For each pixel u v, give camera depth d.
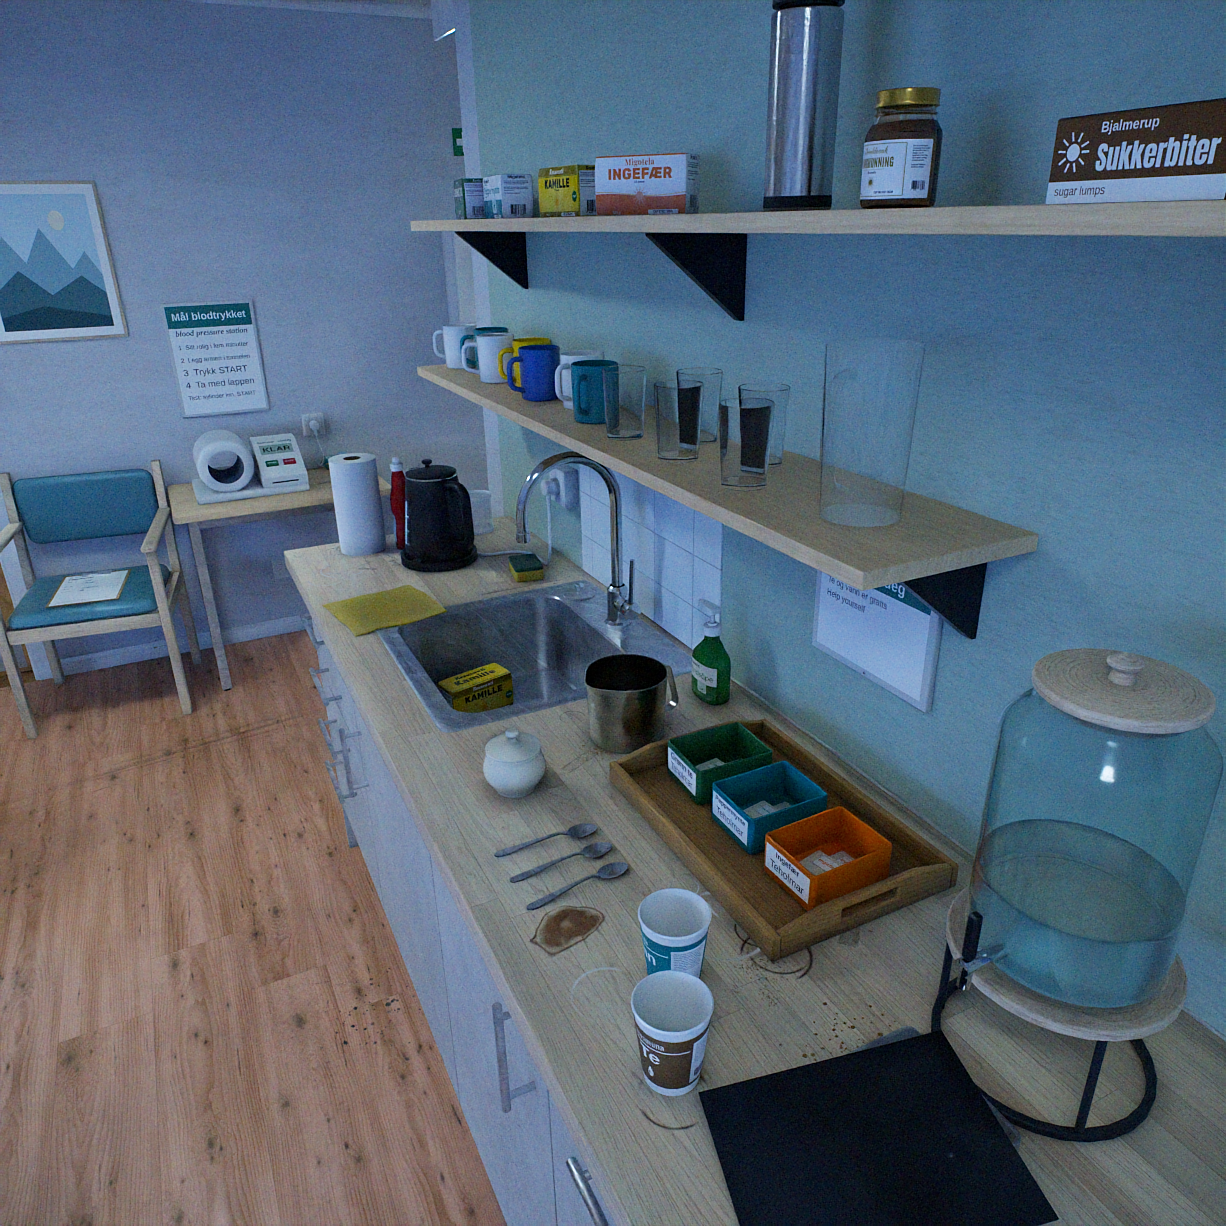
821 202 1.016
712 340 1.469
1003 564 1.031
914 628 1.163
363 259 3.685
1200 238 0.776
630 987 0.972
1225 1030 0.896
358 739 2.006
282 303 3.609
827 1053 0.891
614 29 1.554
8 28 2.971
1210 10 0.736
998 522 1.017
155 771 3.051
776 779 1.258
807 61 0.958
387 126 3.557
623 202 1.315
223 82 3.276
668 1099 0.847
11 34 2.979
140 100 3.188
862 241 1.130
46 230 3.188
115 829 2.761
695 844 1.177
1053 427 0.939
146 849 2.669
